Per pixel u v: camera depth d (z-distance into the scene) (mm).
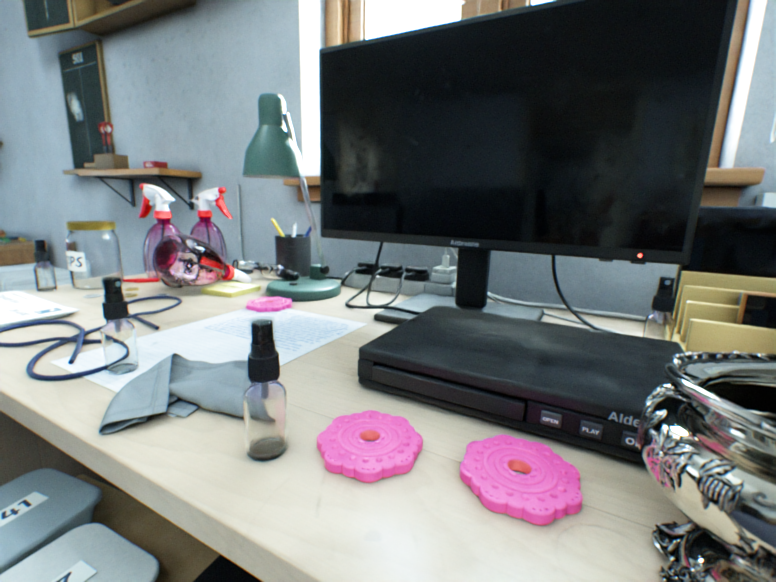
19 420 340
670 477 159
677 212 448
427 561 191
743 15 666
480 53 520
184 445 277
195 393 322
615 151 466
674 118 435
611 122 463
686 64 422
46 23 1350
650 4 428
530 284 815
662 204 453
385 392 362
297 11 973
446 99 552
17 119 1781
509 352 355
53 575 361
